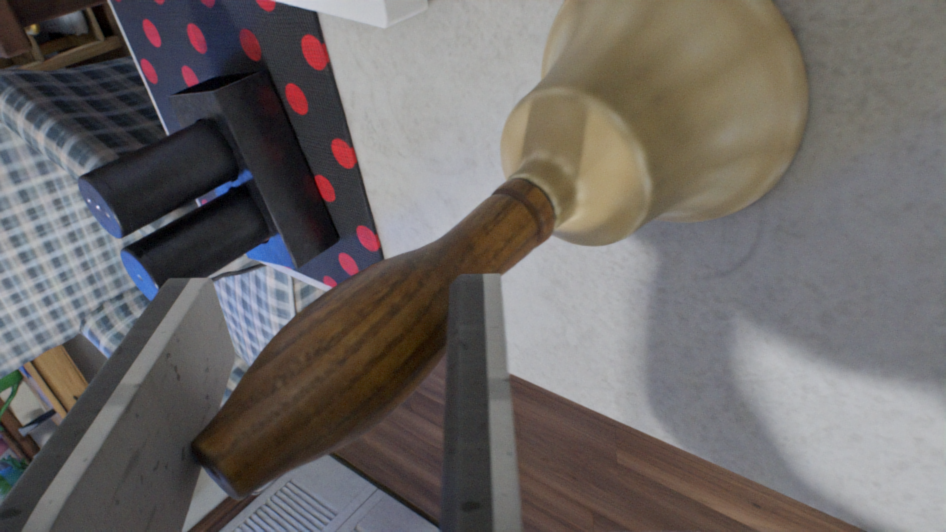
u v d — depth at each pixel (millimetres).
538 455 1866
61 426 86
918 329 189
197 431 112
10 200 1223
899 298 187
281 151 333
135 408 92
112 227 301
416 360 121
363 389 113
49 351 2207
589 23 181
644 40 167
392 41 262
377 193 325
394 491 2768
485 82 242
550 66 197
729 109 168
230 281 1201
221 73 353
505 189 153
